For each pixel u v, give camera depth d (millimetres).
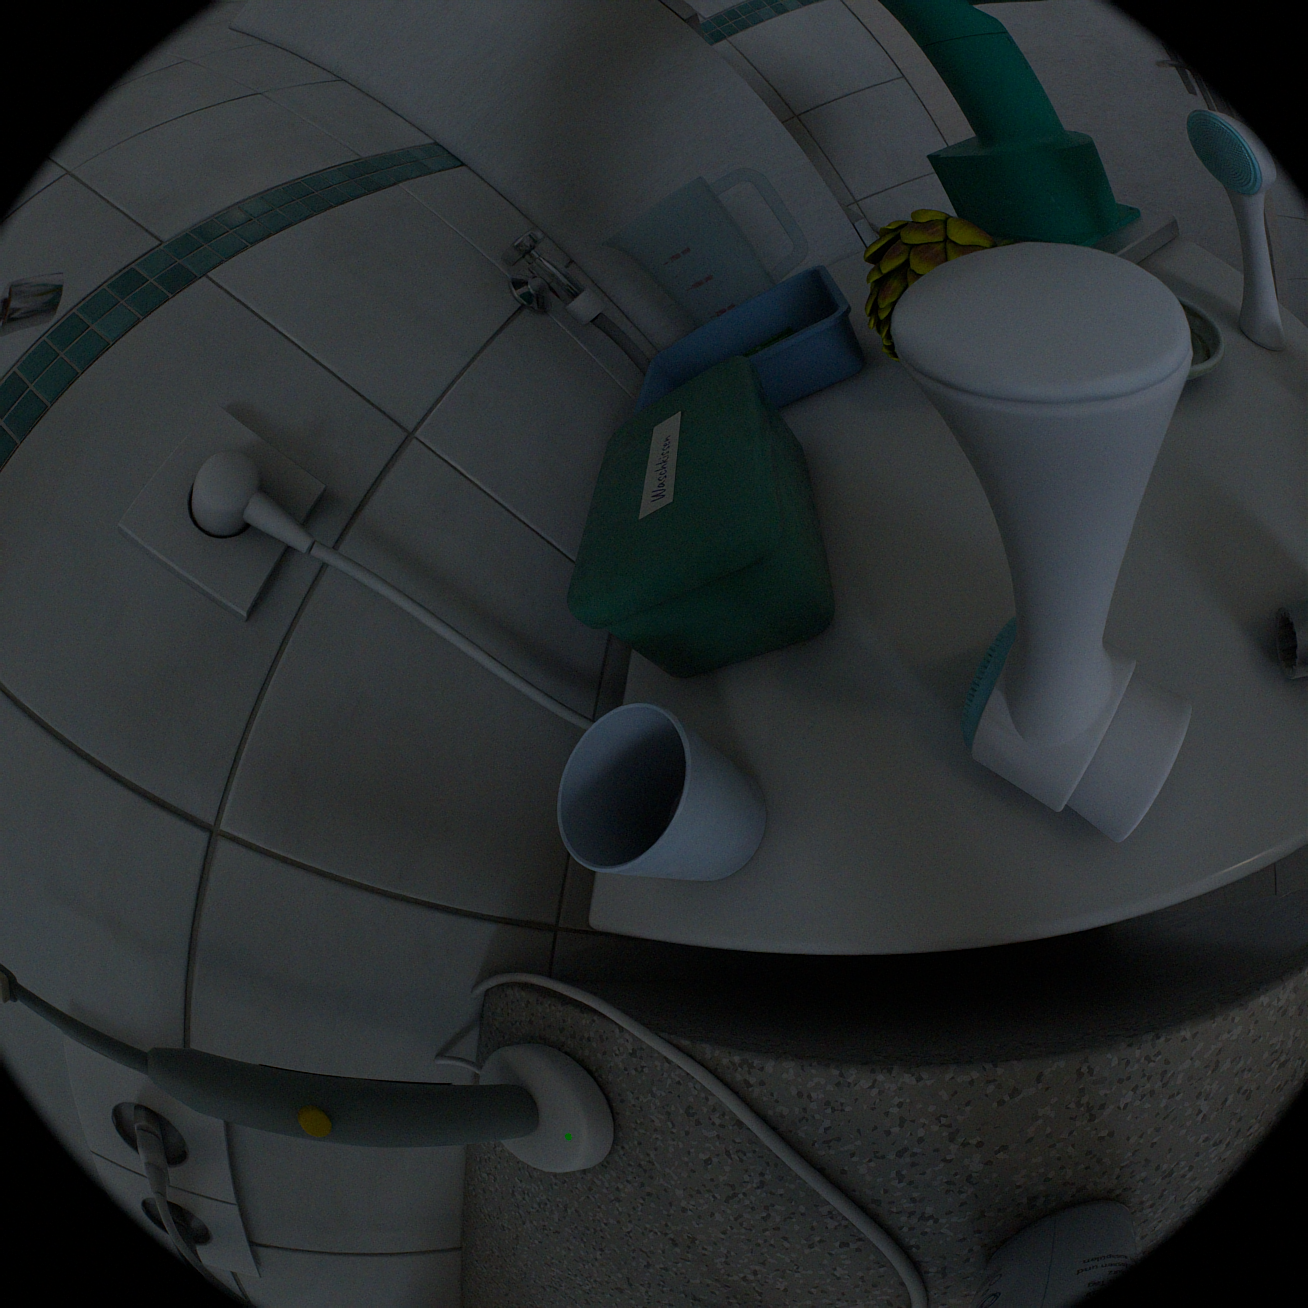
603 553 209
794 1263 58
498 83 262
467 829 241
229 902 131
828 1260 54
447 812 234
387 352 260
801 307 333
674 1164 108
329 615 208
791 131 498
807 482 244
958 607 171
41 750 72
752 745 204
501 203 398
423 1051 170
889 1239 51
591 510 240
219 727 151
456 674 262
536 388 377
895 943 127
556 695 318
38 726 73
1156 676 105
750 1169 95
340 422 228
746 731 210
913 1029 144
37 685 76
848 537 225
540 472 358
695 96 287
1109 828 82
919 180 519
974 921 114
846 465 249
